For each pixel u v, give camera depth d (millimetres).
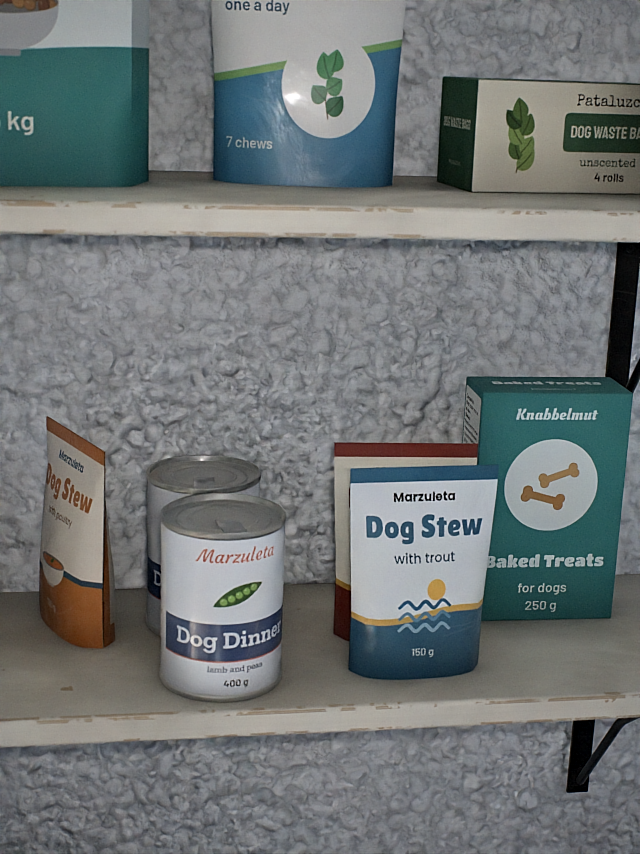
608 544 969
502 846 1128
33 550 993
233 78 845
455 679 880
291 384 992
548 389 942
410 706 846
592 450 948
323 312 981
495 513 951
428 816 1108
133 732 820
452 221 768
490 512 876
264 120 845
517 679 883
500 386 946
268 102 843
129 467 988
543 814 1126
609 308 1015
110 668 878
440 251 983
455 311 997
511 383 956
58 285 946
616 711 871
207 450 994
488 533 879
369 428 1011
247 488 907
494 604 970
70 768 1044
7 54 775
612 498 960
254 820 1082
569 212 778
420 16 936
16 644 908
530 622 974
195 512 856
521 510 953
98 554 887
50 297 947
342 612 931
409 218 763
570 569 970
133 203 737
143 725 820
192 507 865
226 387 983
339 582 929
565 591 974
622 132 870
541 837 1132
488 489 872
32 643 910
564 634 955
